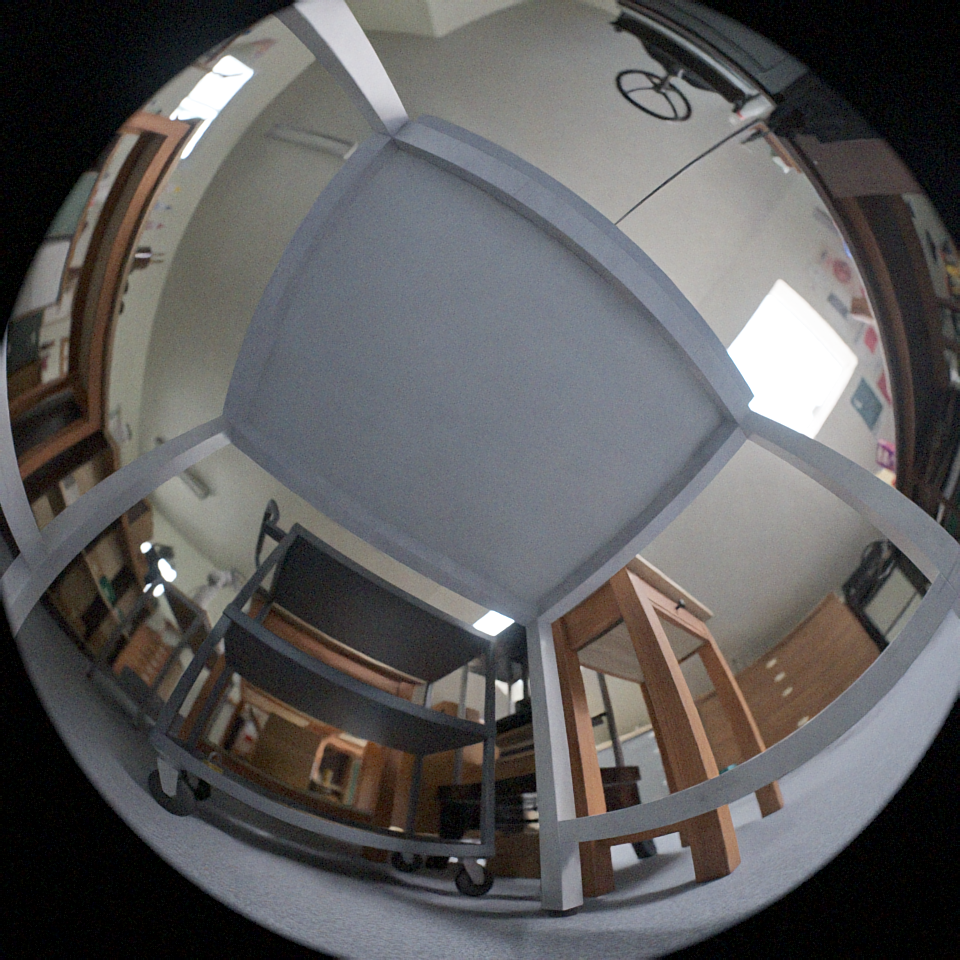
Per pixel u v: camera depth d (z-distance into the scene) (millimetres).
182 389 2149
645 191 1542
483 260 450
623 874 239
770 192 1275
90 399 449
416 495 644
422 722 583
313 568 798
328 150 1299
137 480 265
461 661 982
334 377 534
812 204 1074
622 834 199
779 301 1745
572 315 490
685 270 1812
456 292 475
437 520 671
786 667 1086
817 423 1581
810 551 1574
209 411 2281
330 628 930
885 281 269
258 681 586
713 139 1133
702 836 161
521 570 734
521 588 761
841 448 1419
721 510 1961
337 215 379
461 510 659
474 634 905
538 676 598
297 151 1258
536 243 435
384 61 804
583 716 604
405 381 542
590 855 252
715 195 1449
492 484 632
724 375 476
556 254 443
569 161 1476
